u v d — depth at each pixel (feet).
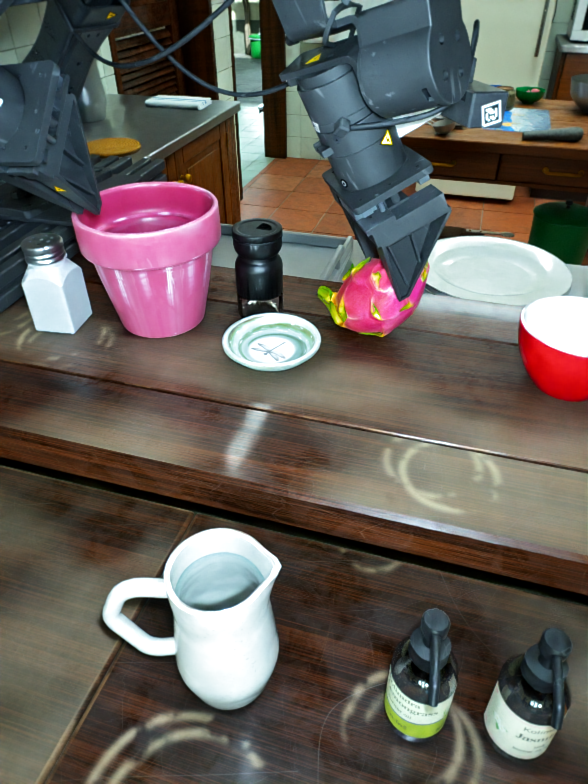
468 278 2.991
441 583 1.822
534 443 1.604
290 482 1.495
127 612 1.750
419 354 1.949
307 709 1.527
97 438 1.631
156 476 1.580
